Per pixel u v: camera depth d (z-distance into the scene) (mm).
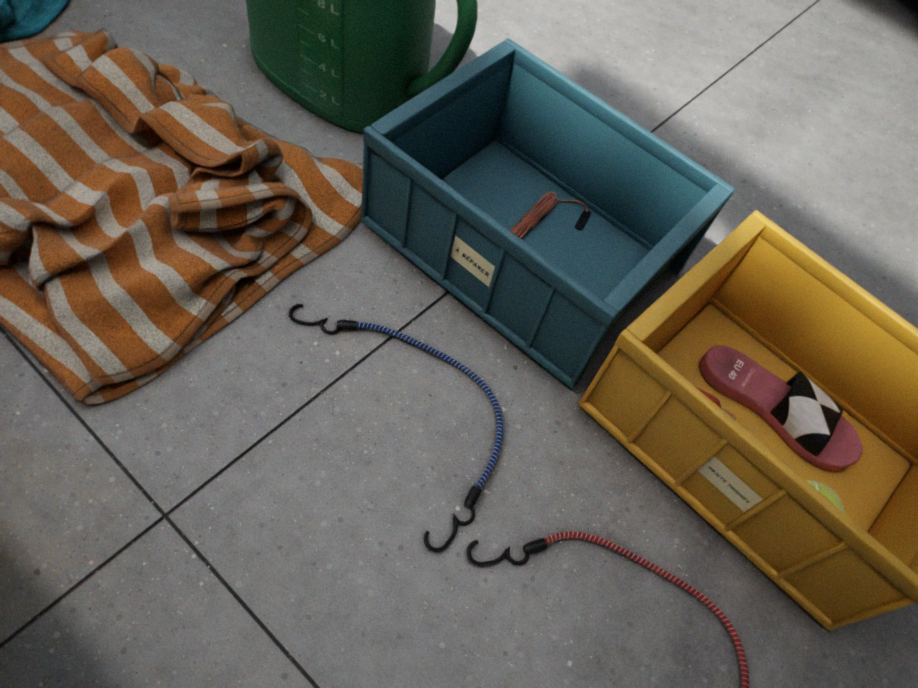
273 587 712
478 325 910
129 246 817
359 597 719
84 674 650
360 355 863
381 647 698
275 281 895
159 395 800
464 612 726
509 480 807
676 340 926
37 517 714
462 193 1005
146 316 809
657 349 895
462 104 924
